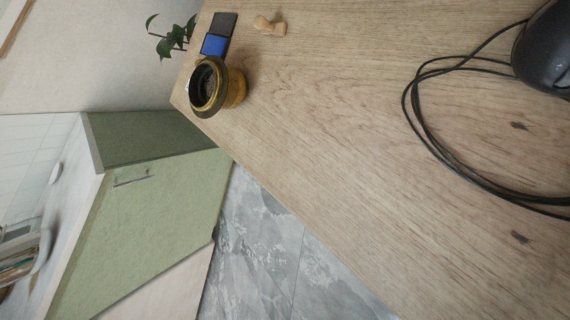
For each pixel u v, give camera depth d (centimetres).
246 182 132.5
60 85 116.3
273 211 116.3
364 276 25.6
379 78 30.1
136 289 99.2
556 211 19.4
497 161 21.9
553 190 19.7
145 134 116.5
